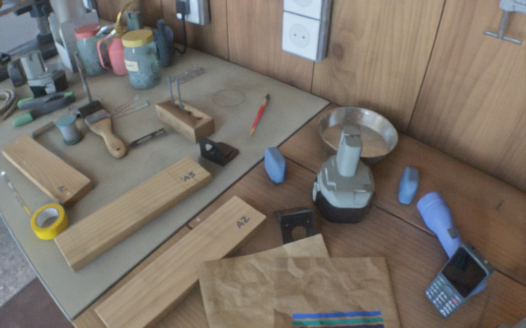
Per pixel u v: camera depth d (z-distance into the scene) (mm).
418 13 535
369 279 443
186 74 843
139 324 373
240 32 822
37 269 435
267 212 530
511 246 477
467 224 512
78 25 806
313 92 786
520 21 430
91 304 411
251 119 706
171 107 673
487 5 452
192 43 960
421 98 621
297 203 544
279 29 745
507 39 423
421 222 517
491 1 444
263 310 411
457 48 524
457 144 620
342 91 733
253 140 657
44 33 961
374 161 585
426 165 614
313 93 788
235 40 848
